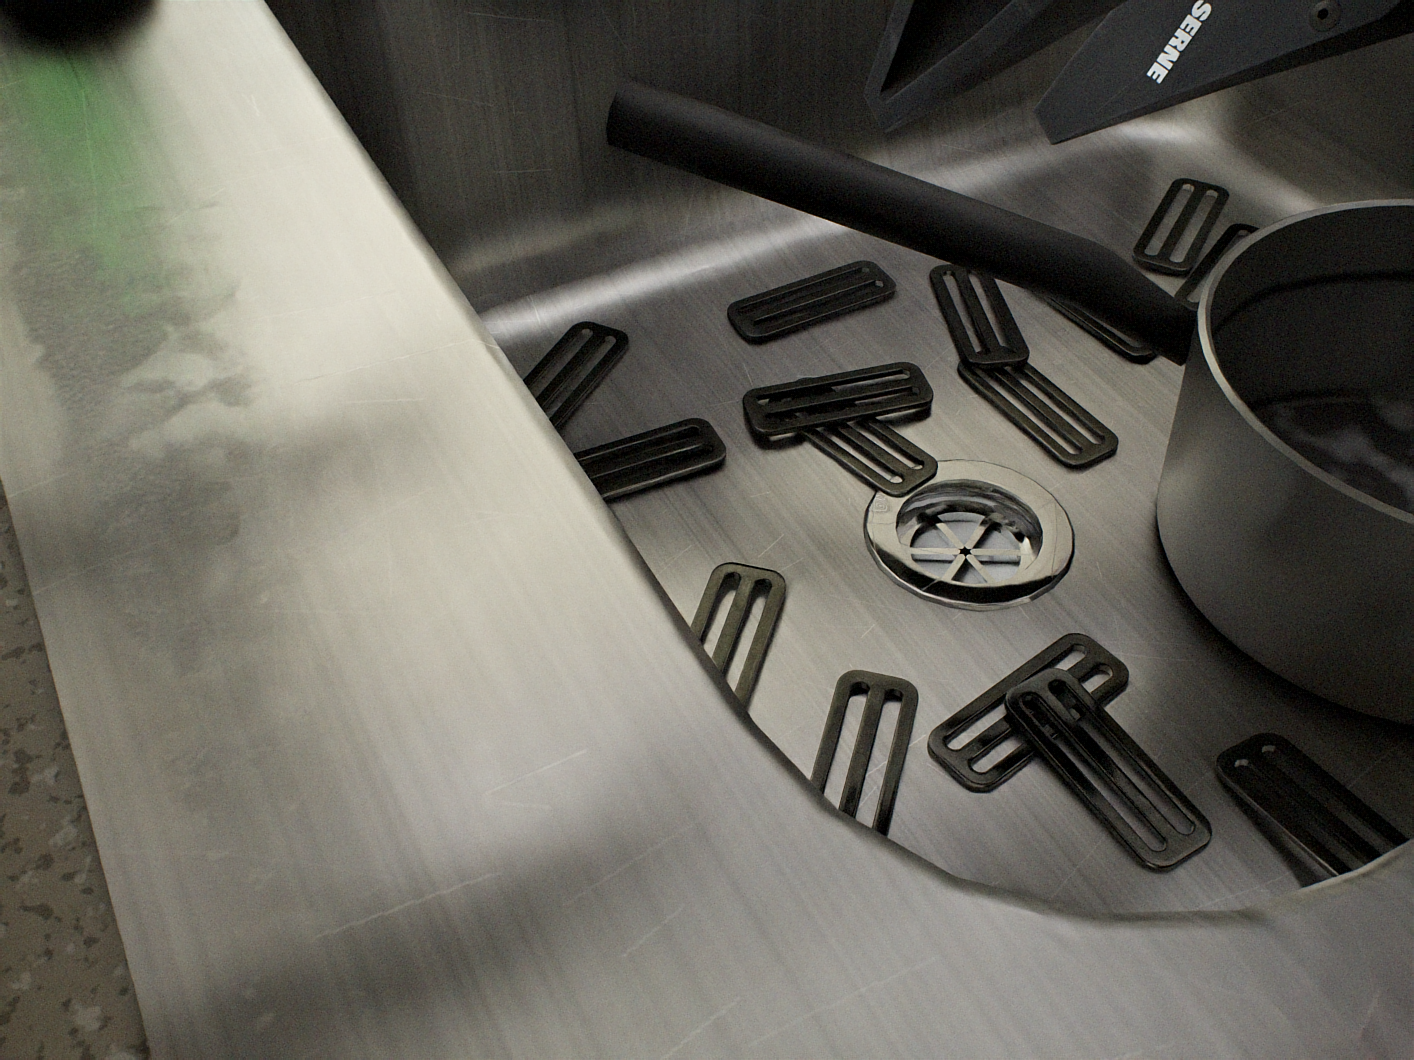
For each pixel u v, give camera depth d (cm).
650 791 16.2
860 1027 14.2
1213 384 34.4
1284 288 40.5
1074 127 32.7
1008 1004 14.4
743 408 44.8
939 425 44.1
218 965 14.8
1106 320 37.8
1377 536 31.6
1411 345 42.3
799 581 39.7
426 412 20.8
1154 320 37.3
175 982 14.7
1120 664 37.2
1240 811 34.2
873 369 45.3
